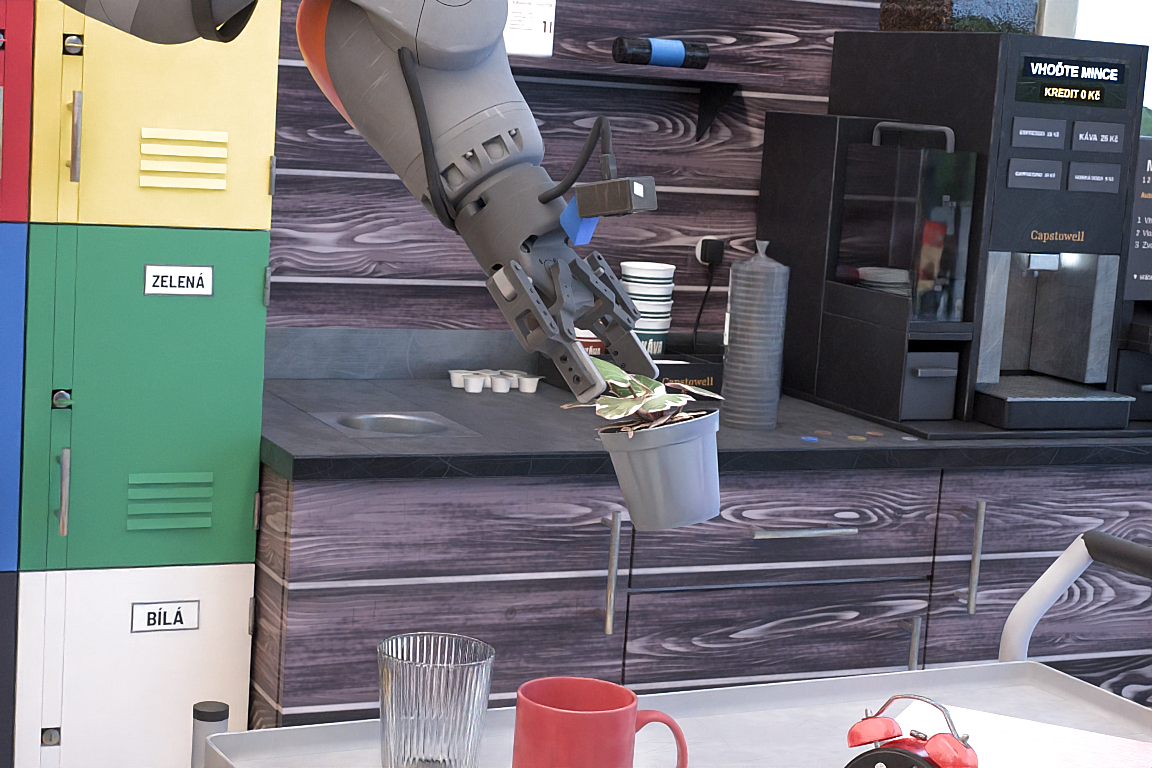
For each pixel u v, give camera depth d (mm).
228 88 2609
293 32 3122
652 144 3403
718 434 2948
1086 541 1855
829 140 3264
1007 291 3312
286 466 2598
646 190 1406
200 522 2682
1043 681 1823
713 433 1404
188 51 2581
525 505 2747
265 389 3080
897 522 3003
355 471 2607
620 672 2849
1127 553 1809
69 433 2595
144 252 2598
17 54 2495
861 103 3399
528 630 2778
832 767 1566
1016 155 3102
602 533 2802
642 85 3378
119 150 2565
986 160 3090
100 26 2531
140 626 2671
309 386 3137
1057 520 3125
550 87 3311
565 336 1383
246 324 2668
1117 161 3183
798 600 2952
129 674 2677
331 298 3214
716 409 1418
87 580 2634
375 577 2673
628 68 3198
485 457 2679
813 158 3308
